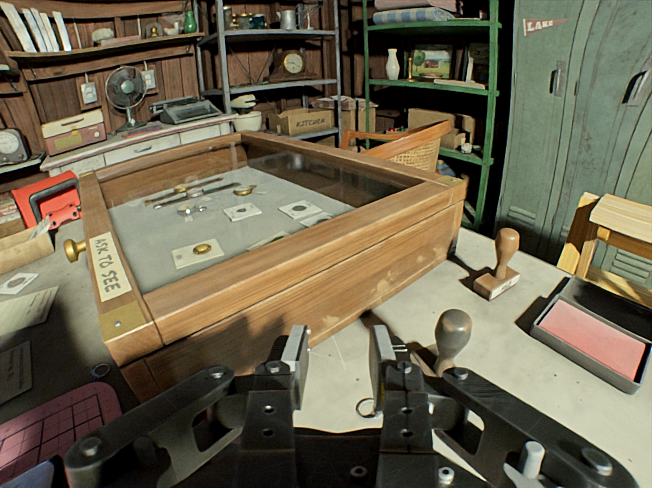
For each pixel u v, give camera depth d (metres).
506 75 1.724
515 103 1.385
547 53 1.157
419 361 0.260
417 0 1.586
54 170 1.267
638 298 0.841
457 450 0.091
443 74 2.023
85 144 1.443
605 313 0.297
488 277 0.354
